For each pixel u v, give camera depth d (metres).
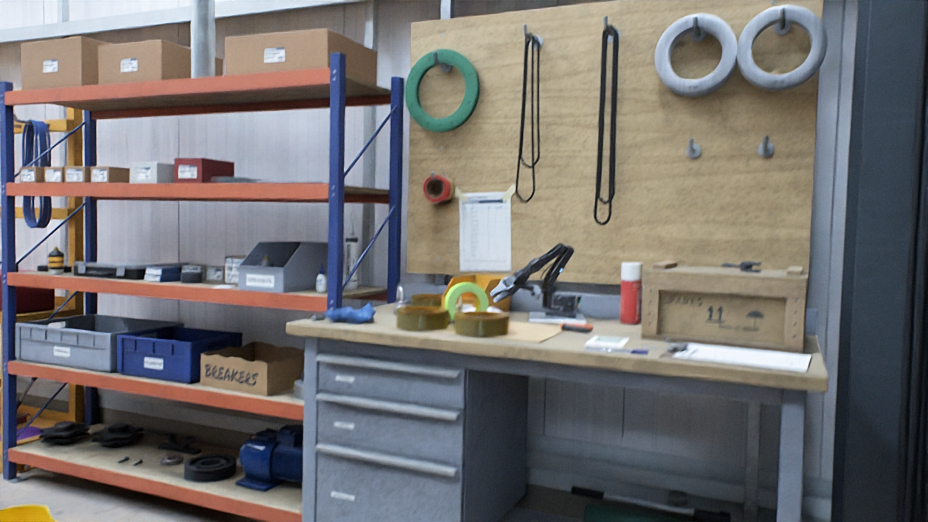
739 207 2.298
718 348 1.887
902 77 1.761
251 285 2.638
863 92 2.181
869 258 1.804
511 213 2.621
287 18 3.322
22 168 3.175
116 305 3.859
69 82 3.043
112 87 2.884
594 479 2.594
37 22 4.024
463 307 2.403
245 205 3.469
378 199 2.879
